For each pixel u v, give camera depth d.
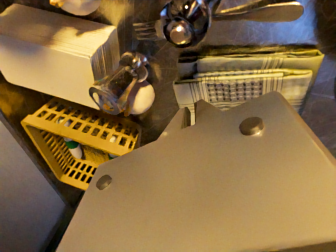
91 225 0.064
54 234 0.858
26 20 0.302
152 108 0.412
